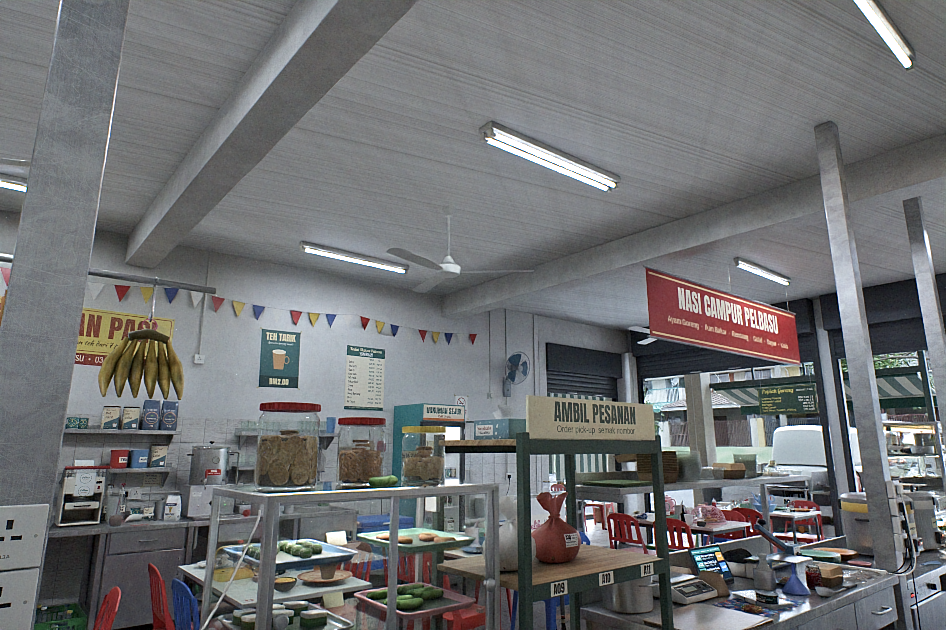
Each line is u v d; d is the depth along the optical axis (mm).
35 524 854
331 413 6488
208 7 2661
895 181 3889
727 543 3174
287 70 2654
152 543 4669
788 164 4135
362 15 2316
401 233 5473
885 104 3411
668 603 2030
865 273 6724
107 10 1072
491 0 2619
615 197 4682
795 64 3056
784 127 3657
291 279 6464
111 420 5026
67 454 4938
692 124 3624
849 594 2600
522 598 1646
